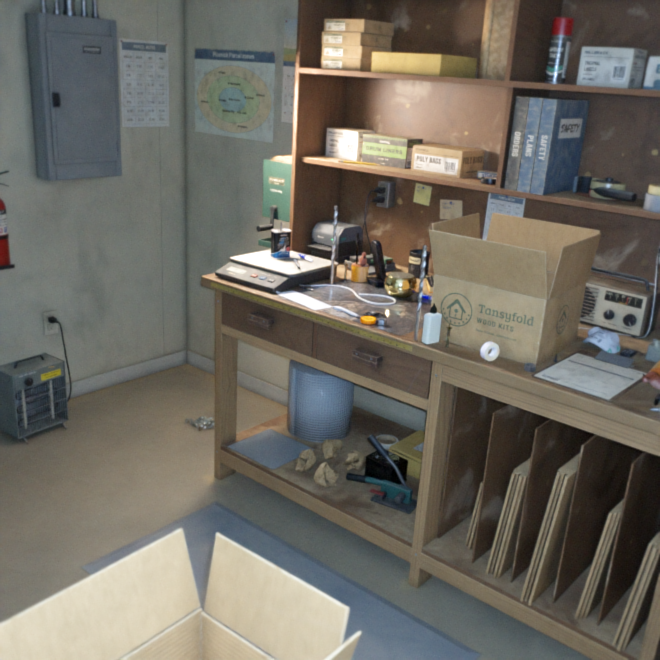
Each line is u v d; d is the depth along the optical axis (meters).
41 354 3.499
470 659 2.278
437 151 2.772
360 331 2.415
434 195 3.021
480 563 2.467
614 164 2.539
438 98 2.912
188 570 1.012
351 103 3.182
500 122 2.769
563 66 2.458
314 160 3.038
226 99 3.693
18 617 0.834
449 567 2.467
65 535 2.751
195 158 3.939
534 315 2.127
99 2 3.406
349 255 3.202
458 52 2.815
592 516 2.363
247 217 3.786
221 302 2.910
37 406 3.389
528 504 2.306
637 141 2.475
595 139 2.561
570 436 2.431
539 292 2.091
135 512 2.916
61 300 3.661
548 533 2.211
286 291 2.736
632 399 1.979
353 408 3.539
